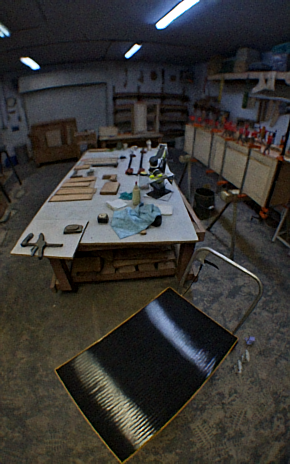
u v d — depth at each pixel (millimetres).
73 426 841
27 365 1133
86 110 5261
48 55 3270
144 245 1324
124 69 4859
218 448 732
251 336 1356
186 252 1472
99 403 572
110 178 1945
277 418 814
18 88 4185
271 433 744
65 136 4599
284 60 1965
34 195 3418
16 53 2622
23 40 2112
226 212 2926
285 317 1456
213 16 1709
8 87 4127
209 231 2525
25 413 851
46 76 4153
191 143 2918
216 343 777
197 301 1672
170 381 651
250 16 1503
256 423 820
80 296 1701
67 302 1638
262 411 876
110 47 3326
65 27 1998
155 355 744
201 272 1955
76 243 1156
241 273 1925
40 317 1486
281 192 1643
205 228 2579
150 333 831
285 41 1926
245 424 829
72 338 1363
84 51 3432
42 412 881
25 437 724
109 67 4723
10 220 2720
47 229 1268
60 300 1649
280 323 1415
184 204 1648
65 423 849
